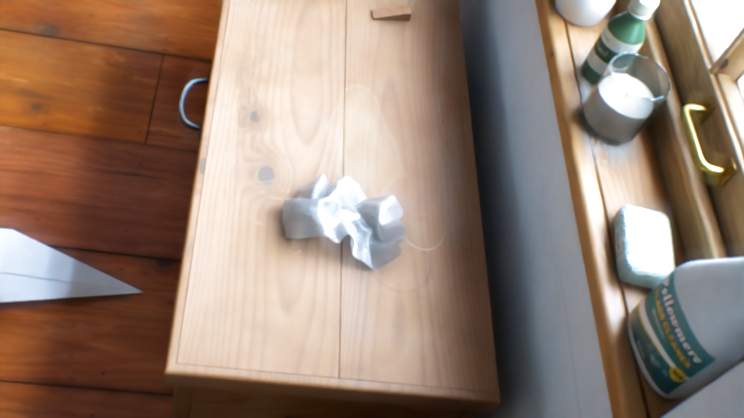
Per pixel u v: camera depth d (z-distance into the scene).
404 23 1.399
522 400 1.128
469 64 1.599
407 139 1.244
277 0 1.362
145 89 1.836
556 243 1.081
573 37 1.124
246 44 1.287
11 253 1.496
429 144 1.248
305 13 1.359
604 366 0.850
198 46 1.949
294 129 1.206
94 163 1.691
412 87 1.312
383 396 1.005
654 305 0.805
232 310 1.013
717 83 0.955
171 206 1.671
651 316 0.808
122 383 1.437
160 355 1.482
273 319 1.018
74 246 1.571
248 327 1.005
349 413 1.098
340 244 1.106
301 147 1.189
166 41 1.936
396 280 1.092
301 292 1.049
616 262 0.901
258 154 1.164
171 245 1.618
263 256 1.068
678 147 0.969
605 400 0.898
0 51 1.808
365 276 1.085
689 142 0.923
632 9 0.987
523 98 1.274
